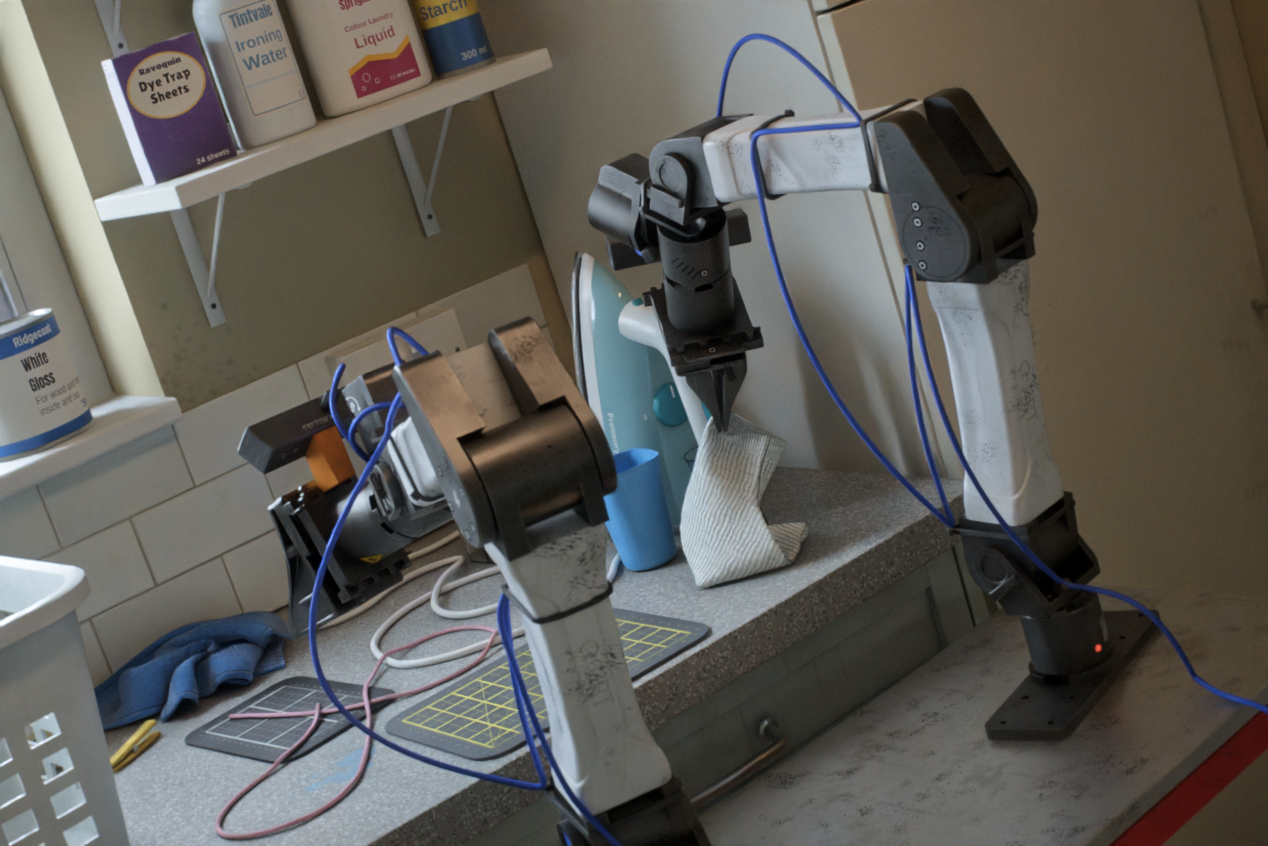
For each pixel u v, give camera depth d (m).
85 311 2.131
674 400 1.930
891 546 1.770
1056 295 1.958
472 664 1.778
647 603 1.798
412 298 2.207
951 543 1.811
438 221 2.222
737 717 1.741
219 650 1.966
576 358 1.960
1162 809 1.410
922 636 1.861
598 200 1.718
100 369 2.144
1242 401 2.126
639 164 1.711
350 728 1.727
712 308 1.717
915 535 1.786
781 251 1.965
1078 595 1.564
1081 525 1.988
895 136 1.454
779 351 2.029
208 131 1.929
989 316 1.485
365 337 2.168
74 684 1.514
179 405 2.058
